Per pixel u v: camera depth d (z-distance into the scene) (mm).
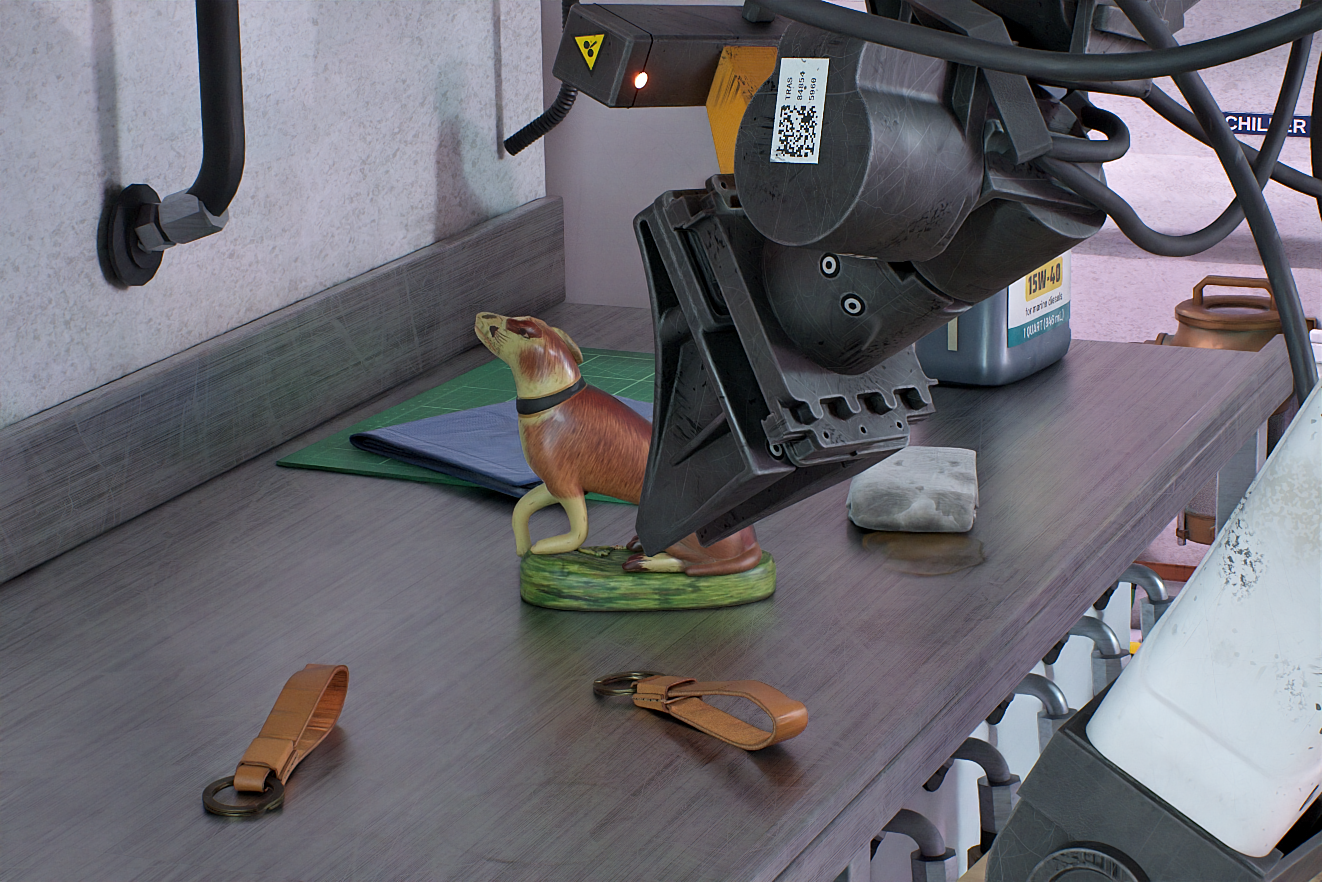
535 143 2181
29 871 1244
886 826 1613
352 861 1267
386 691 1456
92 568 1642
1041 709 1907
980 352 1952
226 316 1827
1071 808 872
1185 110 1212
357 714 1428
